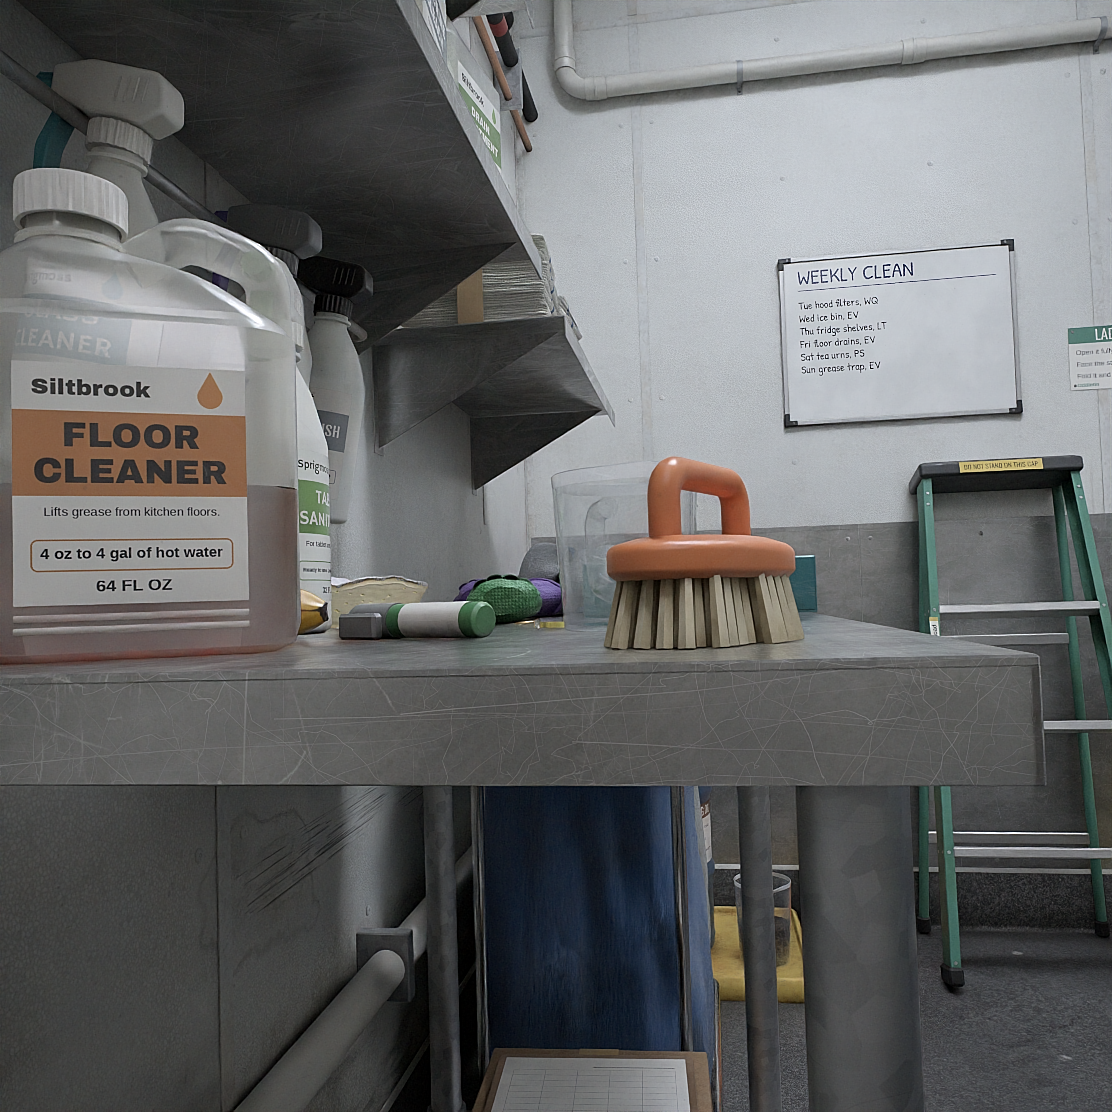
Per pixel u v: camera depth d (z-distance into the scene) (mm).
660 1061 1086
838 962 319
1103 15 2509
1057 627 2473
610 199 2708
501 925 1406
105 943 779
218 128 916
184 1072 886
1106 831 2437
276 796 1093
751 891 1156
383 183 1048
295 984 1124
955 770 284
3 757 336
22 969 685
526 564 1118
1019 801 2474
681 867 1319
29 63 728
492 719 308
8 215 700
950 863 2152
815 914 326
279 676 320
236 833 999
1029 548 2491
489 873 1431
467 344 1464
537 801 1393
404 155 984
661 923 1354
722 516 447
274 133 929
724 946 2319
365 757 314
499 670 308
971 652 298
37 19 739
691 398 2651
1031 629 2483
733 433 2629
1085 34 2468
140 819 833
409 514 1629
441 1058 1210
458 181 1049
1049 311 2506
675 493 382
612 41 2723
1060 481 2425
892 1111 313
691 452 2646
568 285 2720
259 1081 1028
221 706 323
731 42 2668
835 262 2590
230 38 772
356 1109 1295
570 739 303
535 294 1413
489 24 2292
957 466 2393
